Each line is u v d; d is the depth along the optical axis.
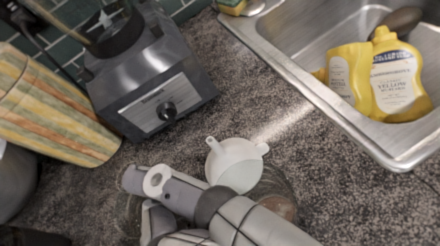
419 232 0.243
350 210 0.273
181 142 0.412
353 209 0.273
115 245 0.358
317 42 0.630
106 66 0.335
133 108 0.356
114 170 0.435
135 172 0.122
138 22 0.335
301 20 0.565
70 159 0.403
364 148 0.299
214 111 0.420
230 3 0.512
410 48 0.403
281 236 0.071
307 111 0.356
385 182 0.275
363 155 0.298
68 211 0.424
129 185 0.120
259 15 0.507
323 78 0.520
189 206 0.096
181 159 0.394
